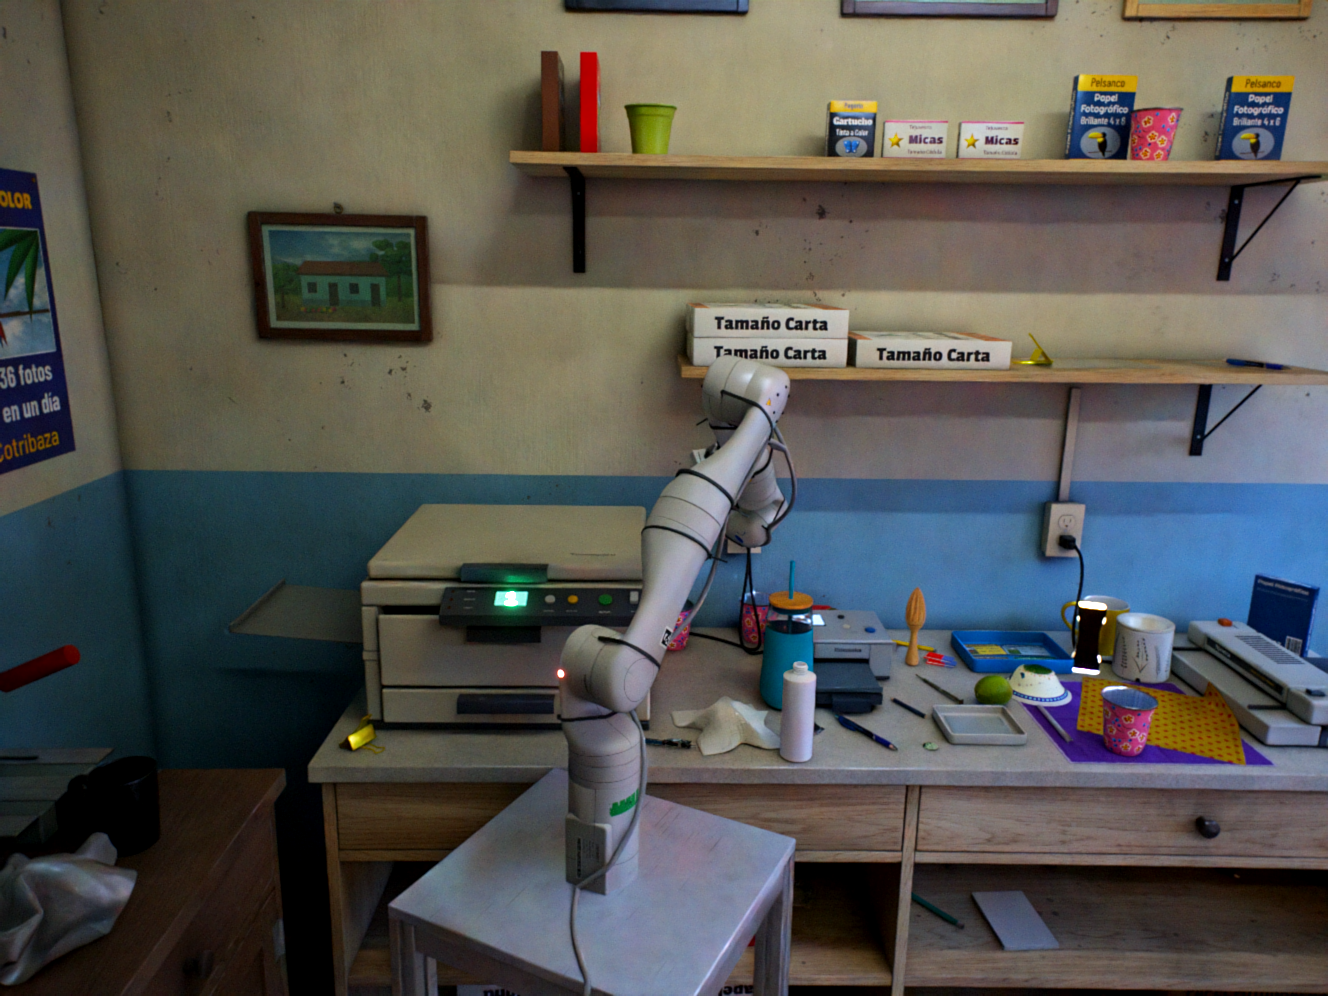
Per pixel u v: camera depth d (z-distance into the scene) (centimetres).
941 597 210.7
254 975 142.8
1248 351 199.1
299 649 210.9
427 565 157.4
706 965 109.2
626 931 114.4
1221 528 207.9
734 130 187.0
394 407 198.6
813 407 200.0
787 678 152.3
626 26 182.3
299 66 183.0
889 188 190.1
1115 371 174.8
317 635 168.2
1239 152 179.1
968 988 198.1
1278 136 178.6
